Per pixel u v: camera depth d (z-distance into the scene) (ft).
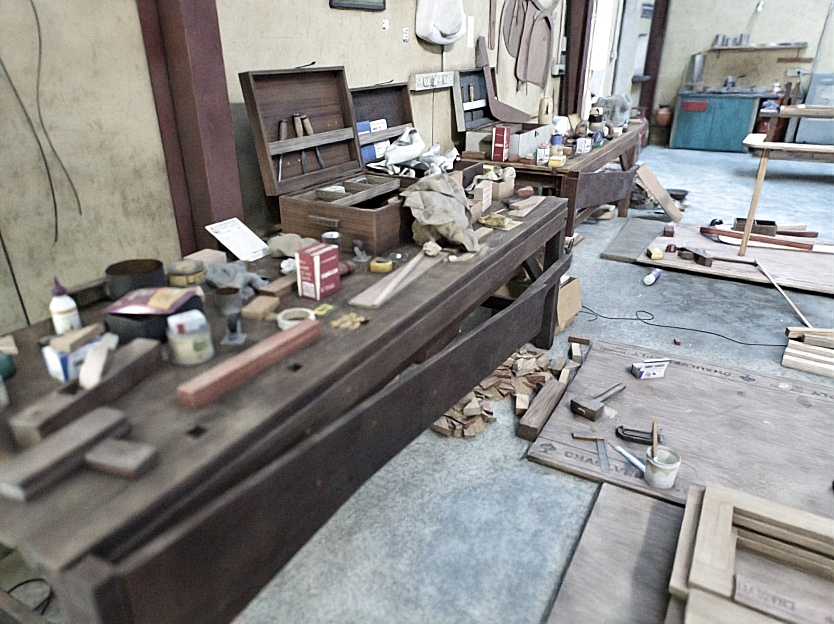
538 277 9.783
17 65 5.732
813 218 18.809
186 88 7.015
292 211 7.669
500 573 6.377
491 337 7.314
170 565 3.366
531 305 8.537
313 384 4.580
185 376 4.675
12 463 3.496
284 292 6.123
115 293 5.662
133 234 7.133
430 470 7.888
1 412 4.241
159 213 7.384
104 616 3.036
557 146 13.285
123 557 3.353
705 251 15.117
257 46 8.215
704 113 29.495
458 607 6.001
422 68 12.080
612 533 6.734
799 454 8.024
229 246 7.113
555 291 10.451
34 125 5.958
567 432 8.449
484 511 7.205
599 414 8.730
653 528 6.806
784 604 5.248
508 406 9.261
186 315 4.864
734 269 14.120
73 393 4.238
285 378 4.650
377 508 7.254
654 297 13.166
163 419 4.148
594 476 7.620
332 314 5.724
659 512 7.034
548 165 12.373
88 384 4.242
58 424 3.903
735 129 29.114
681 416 8.812
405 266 6.853
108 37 6.421
